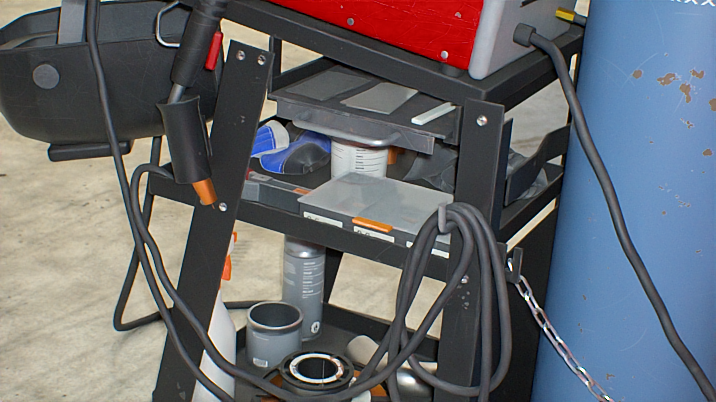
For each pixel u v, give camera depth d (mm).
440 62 1198
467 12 1107
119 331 1858
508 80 1123
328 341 1691
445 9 1119
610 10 1080
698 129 1059
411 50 1155
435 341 1644
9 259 2130
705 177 1078
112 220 2330
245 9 1187
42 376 1756
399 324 1162
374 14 1161
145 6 1519
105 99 1314
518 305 1287
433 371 1543
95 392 1723
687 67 1039
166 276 1321
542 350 1276
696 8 1017
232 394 1497
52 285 2043
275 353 1586
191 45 1187
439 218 1049
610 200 1110
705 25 1020
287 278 1654
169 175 1336
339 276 2153
